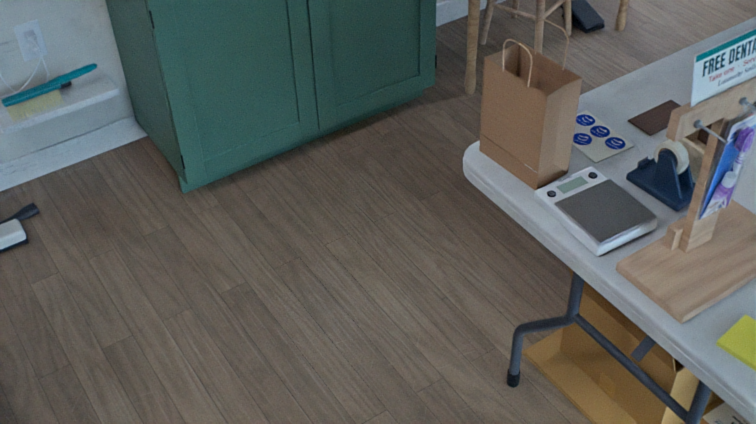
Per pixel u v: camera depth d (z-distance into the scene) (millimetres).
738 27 1994
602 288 1459
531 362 2246
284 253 2556
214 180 2798
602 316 2044
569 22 3331
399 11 2753
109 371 2260
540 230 1547
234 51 2494
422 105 3069
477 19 2919
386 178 2789
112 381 2237
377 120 3012
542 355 2252
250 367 2258
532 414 2134
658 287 1399
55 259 2561
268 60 2577
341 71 2757
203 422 2140
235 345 2312
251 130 2687
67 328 2369
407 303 2404
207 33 2413
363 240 2587
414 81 2949
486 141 1660
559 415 2130
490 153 1667
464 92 3120
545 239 1545
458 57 3284
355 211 2679
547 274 2470
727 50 1212
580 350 2181
